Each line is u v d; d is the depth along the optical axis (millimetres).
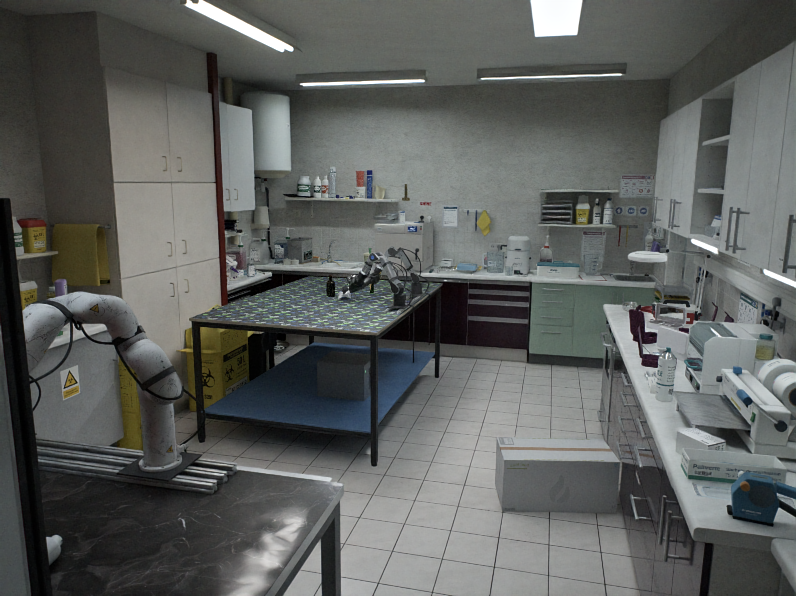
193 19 3782
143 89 4006
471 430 4382
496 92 6163
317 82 5613
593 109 5973
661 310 3723
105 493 1787
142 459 1905
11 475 690
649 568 2286
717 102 2944
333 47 4538
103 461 1937
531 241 6328
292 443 4140
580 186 6026
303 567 2811
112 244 3858
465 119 6282
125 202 3892
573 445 3439
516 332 5984
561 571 2798
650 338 3315
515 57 4845
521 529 3135
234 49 4636
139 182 4046
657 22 3762
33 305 1639
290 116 6727
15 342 687
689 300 3975
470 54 4745
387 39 4269
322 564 1859
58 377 3377
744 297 3216
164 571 1433
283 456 3943
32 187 3824
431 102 6335
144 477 1816
